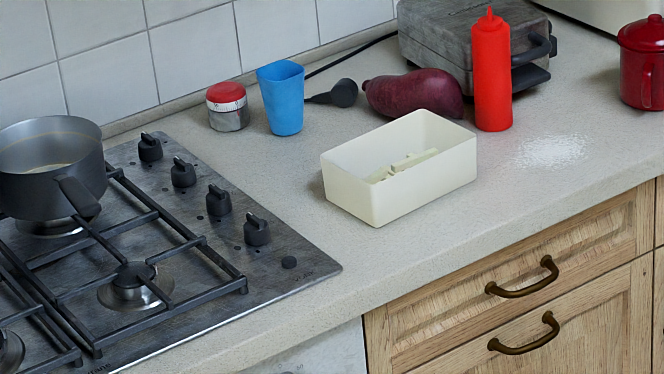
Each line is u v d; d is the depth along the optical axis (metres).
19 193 2.018
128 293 1.917
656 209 2.226
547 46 2.255
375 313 1.979
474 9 2.351
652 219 2.229
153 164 2.226
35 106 2.235
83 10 2.218
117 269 1.941
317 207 2.092
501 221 2.018
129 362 1.810
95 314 1.904
